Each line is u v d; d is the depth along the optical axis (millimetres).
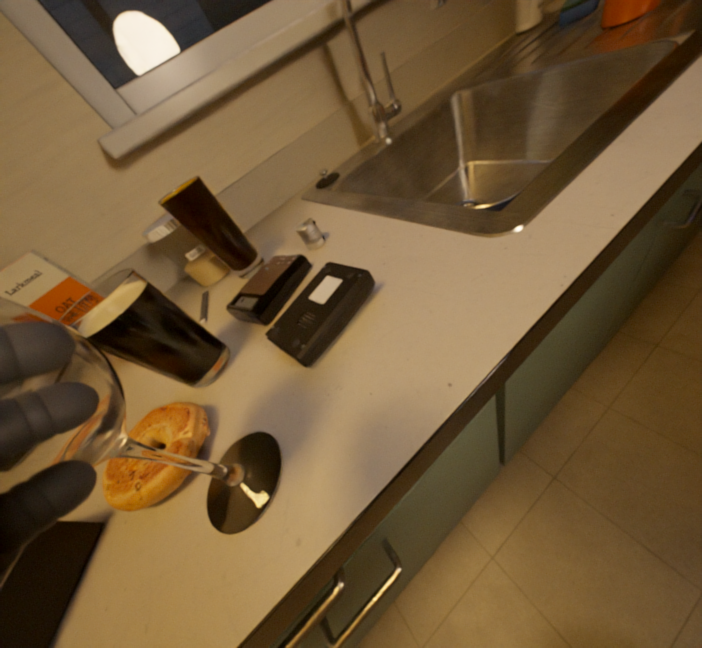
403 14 601
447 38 667
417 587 765
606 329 701
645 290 815
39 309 340
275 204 609
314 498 171
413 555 548
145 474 208
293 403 228
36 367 57
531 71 494
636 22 430
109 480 216
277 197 604
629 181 232
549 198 255
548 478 798
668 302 967
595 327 584
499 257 237
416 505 379
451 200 621
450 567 763
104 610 181
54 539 198
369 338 240
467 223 283
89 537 215
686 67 301
